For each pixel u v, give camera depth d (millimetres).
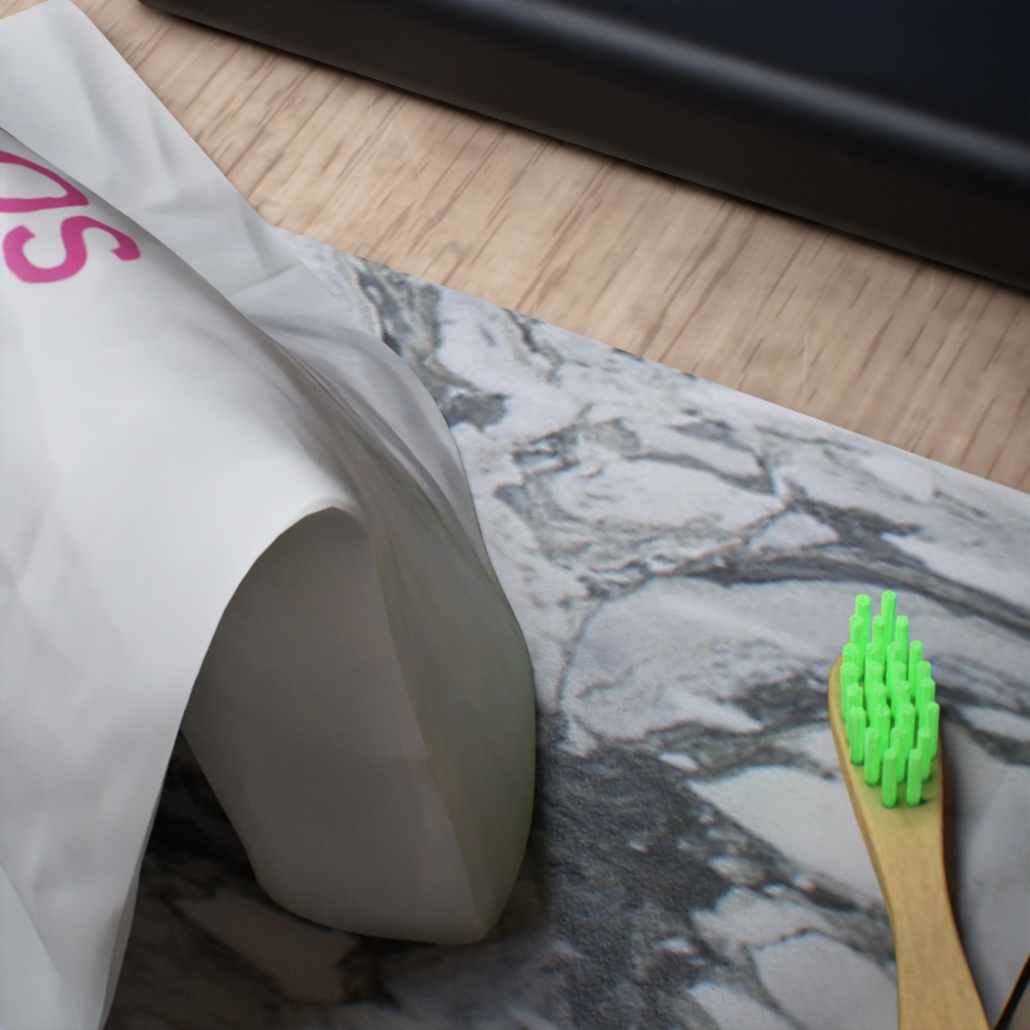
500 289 411
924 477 376
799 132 395
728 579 368
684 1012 327
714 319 402
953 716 350
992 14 398
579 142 423
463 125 436
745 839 341
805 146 396
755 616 364
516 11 414
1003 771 343
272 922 341
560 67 412
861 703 335
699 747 351
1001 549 366
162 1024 334
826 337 397
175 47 457
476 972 333
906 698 334
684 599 367
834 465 379
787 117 395
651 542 374
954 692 352
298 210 428
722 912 335
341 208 427
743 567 369
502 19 415
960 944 320
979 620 359
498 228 420
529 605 369
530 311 408
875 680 336
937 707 331
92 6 467
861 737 334
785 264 408
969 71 391
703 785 347
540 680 361
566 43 410
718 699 355
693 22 405
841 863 337
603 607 367
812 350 396
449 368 399
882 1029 322
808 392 391
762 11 404
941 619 360
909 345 395
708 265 410
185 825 352
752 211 416
